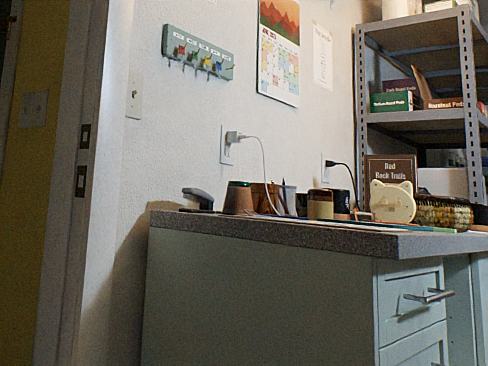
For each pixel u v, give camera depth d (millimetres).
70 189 1064
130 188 1141
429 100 2022
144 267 1150
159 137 1231
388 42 2410
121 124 1116
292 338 855
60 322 1011
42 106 1465
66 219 1053
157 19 1270
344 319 801
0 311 1415
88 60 1128
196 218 1051
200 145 1351
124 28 1153
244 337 918
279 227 913
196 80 1367
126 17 1161
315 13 1995
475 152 1823
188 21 1366
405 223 1194
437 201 1349
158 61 1257
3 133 1577
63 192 1080
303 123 1822
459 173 1891
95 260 1024
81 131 1093
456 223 1334
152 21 1254
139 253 1142
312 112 1886
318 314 832
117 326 1072
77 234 1033
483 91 3149
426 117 1965
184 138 1304
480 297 1337
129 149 1151
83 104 1108
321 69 1981
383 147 2437
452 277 1374
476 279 1351
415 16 2072
